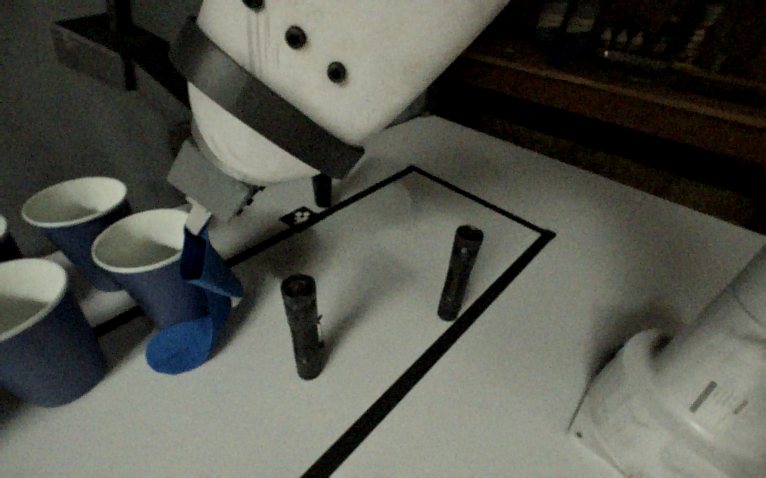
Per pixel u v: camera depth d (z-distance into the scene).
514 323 0.418
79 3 0.374
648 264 0.517
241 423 0.313
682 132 1.006
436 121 0.902
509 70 1.228
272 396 0.333
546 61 1.207
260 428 0.310
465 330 0.405
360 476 0.287
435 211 0.588
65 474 0.276
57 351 0.281
